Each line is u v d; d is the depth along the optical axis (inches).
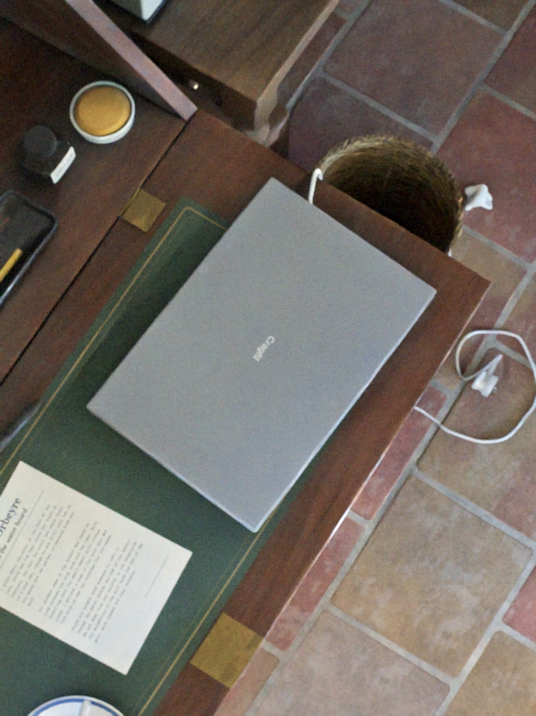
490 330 88.30
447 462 86.38
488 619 84.00
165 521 55.51
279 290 56.95
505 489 85.97
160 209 58.70
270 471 55.14
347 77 92.77
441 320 57.62
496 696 82.82
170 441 55.41
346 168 82.77
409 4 94.18
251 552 55.23
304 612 84.09
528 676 83.12
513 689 82.92
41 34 60.27
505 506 85.71
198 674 54.05
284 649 83.54
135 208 58.71
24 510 55.55
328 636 83.72
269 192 57.99
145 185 59.00
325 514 55.64
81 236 58.43
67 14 56.03
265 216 57.73
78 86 60.15
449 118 92.06
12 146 59.45
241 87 60.57
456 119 92.10
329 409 55.76
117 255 58.23
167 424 55.57
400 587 84.48
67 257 58.20
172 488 55.84
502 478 86.14
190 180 59.06
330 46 93.39
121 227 58.53
